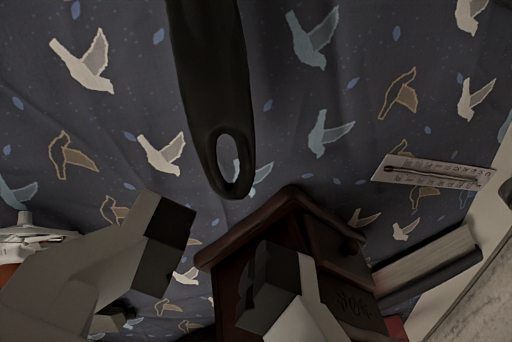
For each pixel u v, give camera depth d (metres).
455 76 0.218
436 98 0.228
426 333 0.622
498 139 0.269
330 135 0.236
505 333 0.413
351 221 0.310
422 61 0.206
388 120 0.235
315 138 0.235
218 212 0.271
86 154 0.213
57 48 0.165
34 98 0.181
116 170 0.226
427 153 0.265
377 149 0.253
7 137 0.194
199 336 0.397
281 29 0.179
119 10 0.159
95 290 0.054
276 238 0.259
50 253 0.056
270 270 0.080
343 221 0.303
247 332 0.237
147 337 0.415
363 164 0.261
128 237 0.068
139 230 0.072
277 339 0.081
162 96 0.195
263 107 0.212
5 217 0.238
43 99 0.182
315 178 0.263
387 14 0.182
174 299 0.356
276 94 0.207
